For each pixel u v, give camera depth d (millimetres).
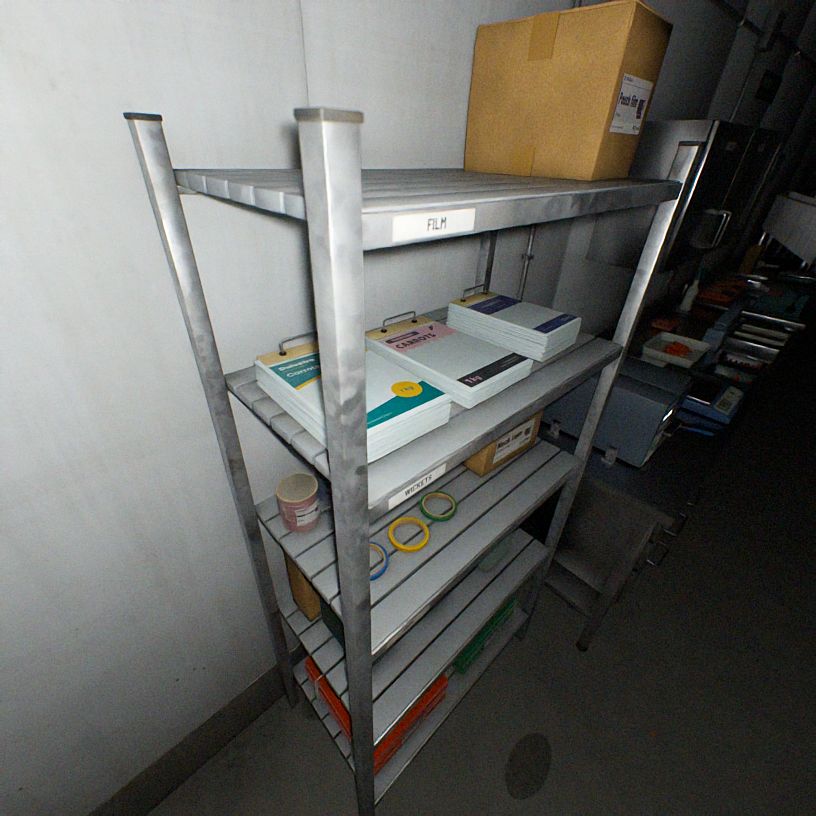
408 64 872
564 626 1865
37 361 651
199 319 728
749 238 4190
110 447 778
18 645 819
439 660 1138
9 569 750
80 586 853
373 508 549
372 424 600
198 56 633
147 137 580
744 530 2388
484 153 882
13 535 731
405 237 390
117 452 790
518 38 761
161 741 1225
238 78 678
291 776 1401
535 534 1815
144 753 1196
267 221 803
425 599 840
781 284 3555
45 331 642
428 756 1457
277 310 896
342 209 330
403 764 1280
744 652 1807
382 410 633
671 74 1669
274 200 443
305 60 736
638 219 1633
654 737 1533
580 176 772
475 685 1649
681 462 1466
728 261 3808
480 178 732
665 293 2954
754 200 3556
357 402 437
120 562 891
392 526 981
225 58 656
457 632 1204
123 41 573
